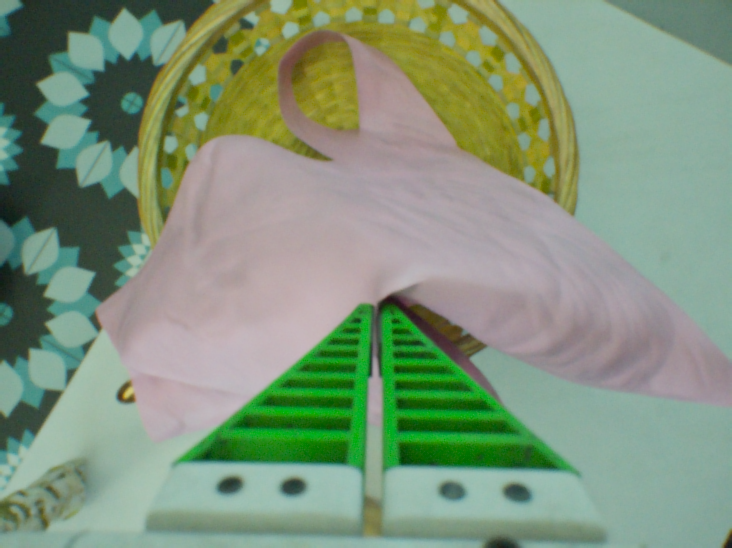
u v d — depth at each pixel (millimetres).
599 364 232
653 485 457
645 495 456
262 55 440
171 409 381
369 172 375
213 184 317
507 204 286
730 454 457
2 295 482
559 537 85
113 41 497
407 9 424
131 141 489
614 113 481
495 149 445
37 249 484
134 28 497
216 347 261
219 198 302
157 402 378
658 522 454
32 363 476
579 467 459
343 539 79
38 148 491
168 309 292
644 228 473
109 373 475
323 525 87
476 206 272
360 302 200
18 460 470
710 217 472
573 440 461
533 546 77
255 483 93
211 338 262
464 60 435
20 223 486
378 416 222
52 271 482
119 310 403
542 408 464
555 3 490
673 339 238
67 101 493
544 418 463
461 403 123
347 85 460
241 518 87
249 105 454
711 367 247
